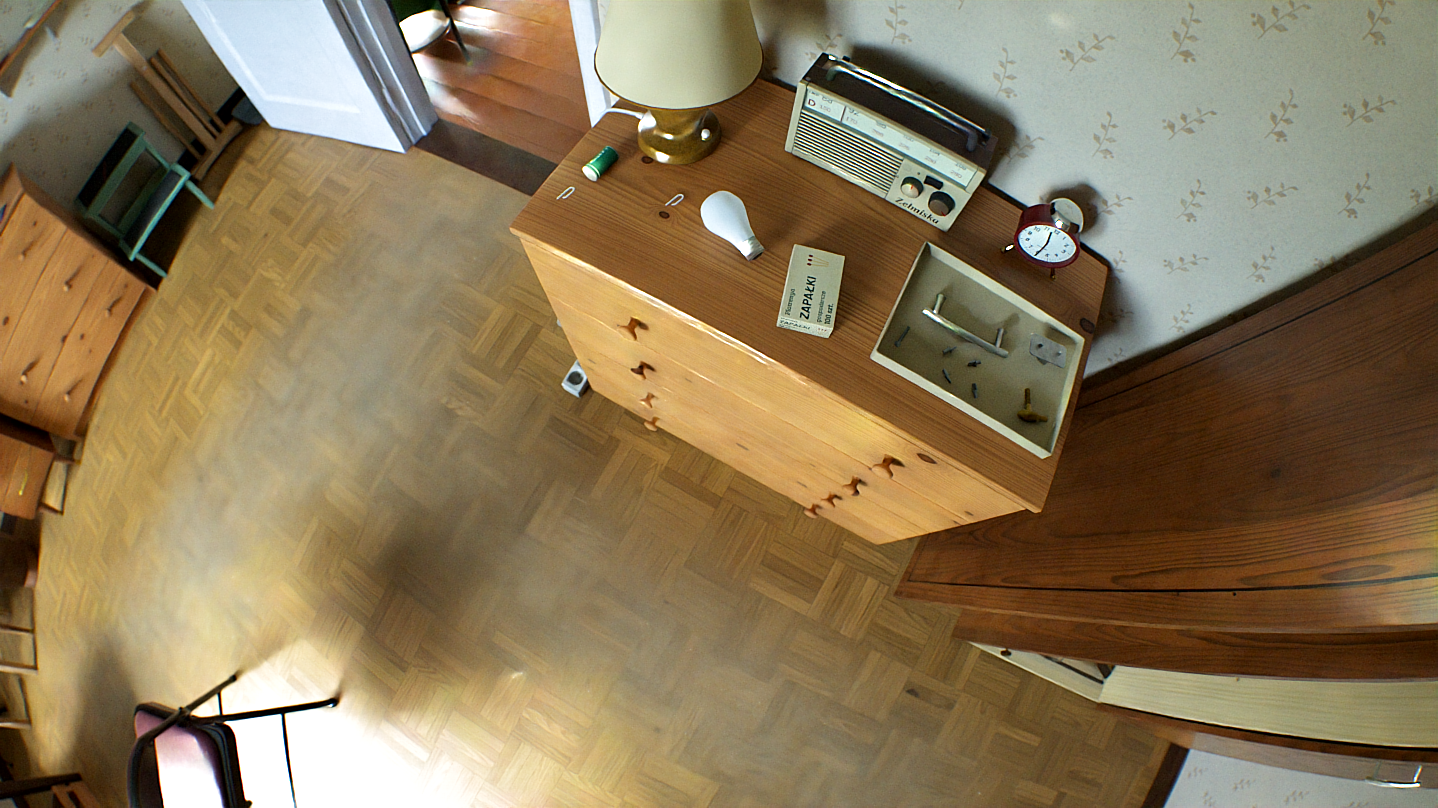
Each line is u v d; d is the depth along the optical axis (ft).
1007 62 2.036
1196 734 2.916
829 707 4.411
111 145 4.100
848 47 2.424
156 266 4.928
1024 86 2.094
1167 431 2.413
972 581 3.603
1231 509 1.764
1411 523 0.859
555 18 6.349
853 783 4.229
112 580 4.113
